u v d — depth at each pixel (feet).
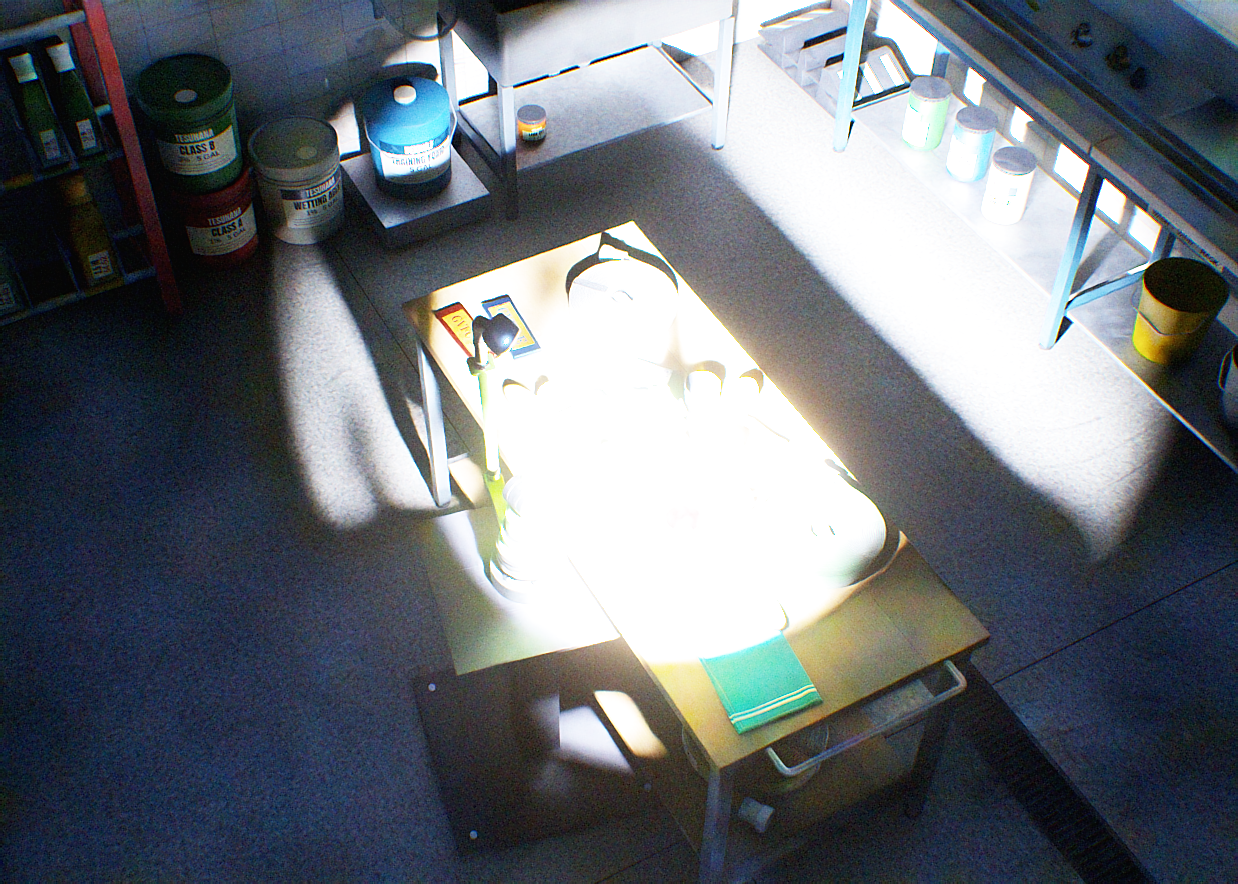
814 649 11.260
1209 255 14.304
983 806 13.371
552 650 11.543
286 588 14.884
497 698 14.025
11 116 15.746
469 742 13.723
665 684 11.059
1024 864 13.015
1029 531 15.372
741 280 17.787
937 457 16.012
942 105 17.977
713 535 11.953
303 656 14.370
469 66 18.999
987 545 15.254
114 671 14.256
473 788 13.423
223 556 15.137
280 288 17.676
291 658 14.355
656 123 18.765
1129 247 17.293
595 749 13.680
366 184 18.389
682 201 18.714
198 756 13.672
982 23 16.390
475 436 16.187
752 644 11.277
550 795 13.380
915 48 19.915
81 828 13.209
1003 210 17.393
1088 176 15.380
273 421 16.318
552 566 11.722
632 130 18.672
